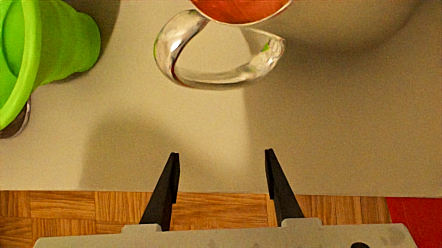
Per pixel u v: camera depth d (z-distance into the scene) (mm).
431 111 320
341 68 348
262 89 380
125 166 453
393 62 331
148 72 435
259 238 198
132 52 443
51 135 500
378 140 338
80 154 481
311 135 361
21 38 464
